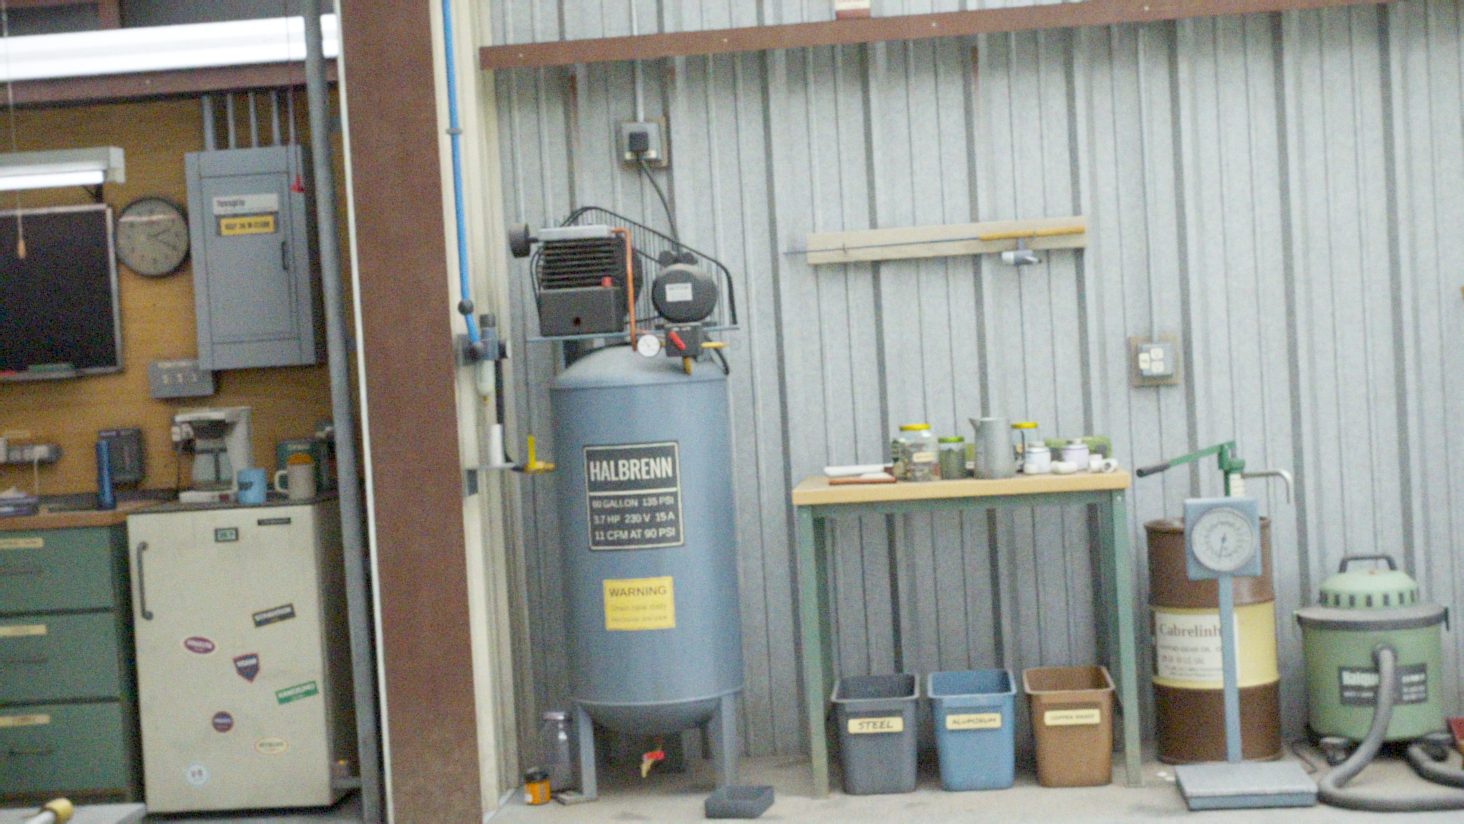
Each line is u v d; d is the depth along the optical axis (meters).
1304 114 6.543
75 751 6.382
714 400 6.225
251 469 6.432
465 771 6.051
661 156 6.678
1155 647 6.337
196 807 6.325
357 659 6.150
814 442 6.729
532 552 6.831
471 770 6.049
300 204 6.668
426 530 6.034
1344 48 6.524
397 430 6.030
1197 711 6.223
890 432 6.675
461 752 6.050
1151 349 6.521
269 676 6.287
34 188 6.870
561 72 6.758
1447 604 6.561
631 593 6.121
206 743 6.314
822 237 6.636
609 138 6.752
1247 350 6.588
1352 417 6.566
